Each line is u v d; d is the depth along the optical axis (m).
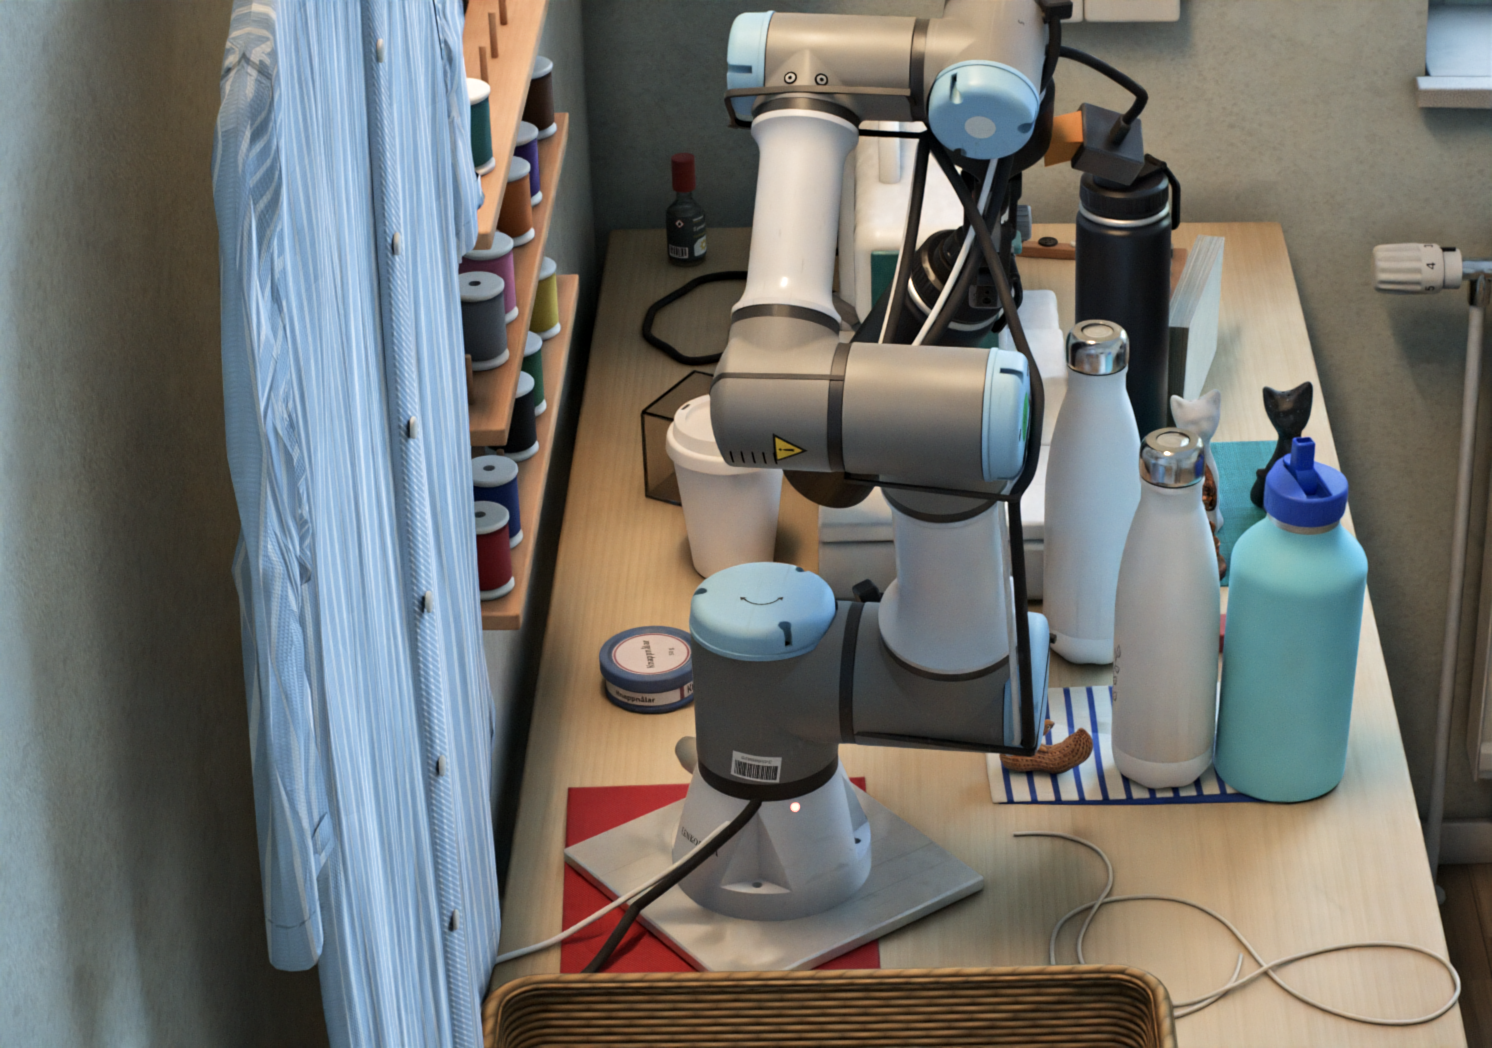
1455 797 3.429
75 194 1.160
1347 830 2.260
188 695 1.341
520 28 2.081
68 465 1.149
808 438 1.940
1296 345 2.869
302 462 1.232
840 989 1.931
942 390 1.924
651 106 3.087
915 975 1.927
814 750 2.152
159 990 1.275
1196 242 2.805
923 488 1.950
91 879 1.171
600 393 2.839
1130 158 2.158
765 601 2.127
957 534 1.991
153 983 1.265
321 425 1.274
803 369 1.940
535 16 2.097
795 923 2.179
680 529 2.640
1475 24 3.140
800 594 2.133
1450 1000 2.096
